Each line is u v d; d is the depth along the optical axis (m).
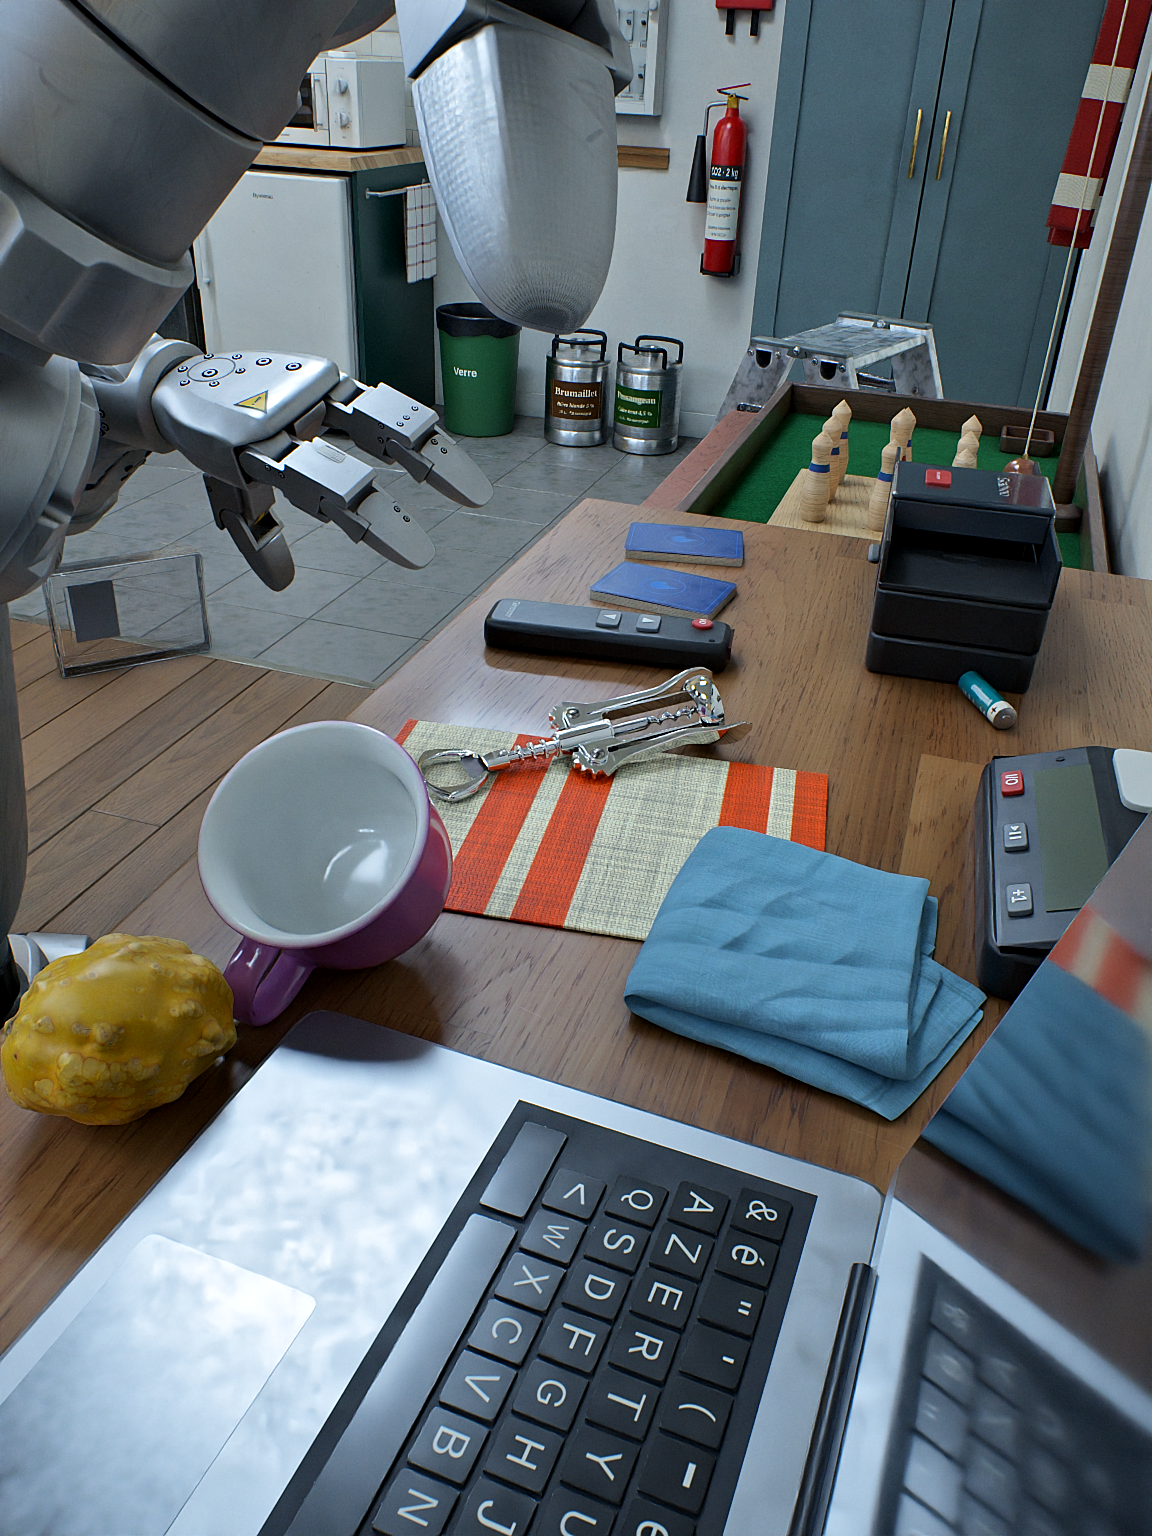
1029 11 3.213
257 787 0.486
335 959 0.468
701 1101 0.444
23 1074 0.386
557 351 4.362
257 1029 0.467
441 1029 0.471
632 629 0.761
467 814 0.601
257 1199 0.385
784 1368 0.343
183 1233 0.373
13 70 0.201
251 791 0.484
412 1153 0.404
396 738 0.664
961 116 3.362
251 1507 0.304
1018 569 0.765
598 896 0.547
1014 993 0.496
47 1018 0.384
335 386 0.632
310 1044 0.446
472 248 0.148
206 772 2.367
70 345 0.229
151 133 0.211
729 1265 0.369
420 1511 0.304
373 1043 0.447
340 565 3.334
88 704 2.586
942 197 3.467
